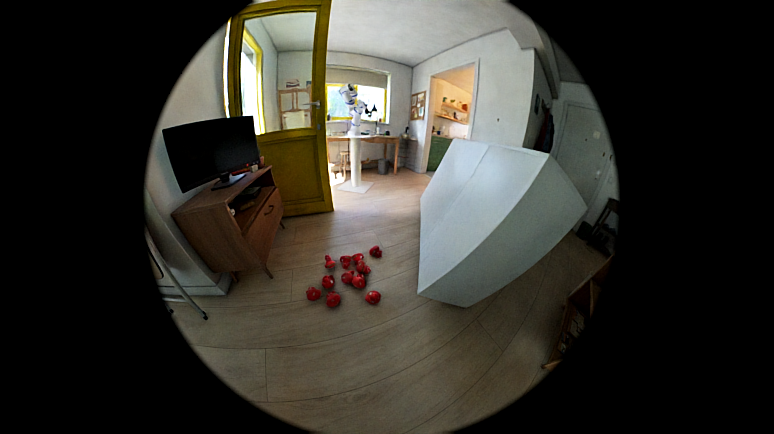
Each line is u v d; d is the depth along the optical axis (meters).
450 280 0.489
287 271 0.741
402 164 3.349
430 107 2.209
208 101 0.381
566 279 0.521
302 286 0.672
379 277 0.789
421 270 0.696
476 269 0.428
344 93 1.320
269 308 0.504
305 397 0.200
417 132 2.690
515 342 0.336
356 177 1.952
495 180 0.412
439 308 0.602
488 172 0.472
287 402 0.159
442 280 0.499
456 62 1.346
